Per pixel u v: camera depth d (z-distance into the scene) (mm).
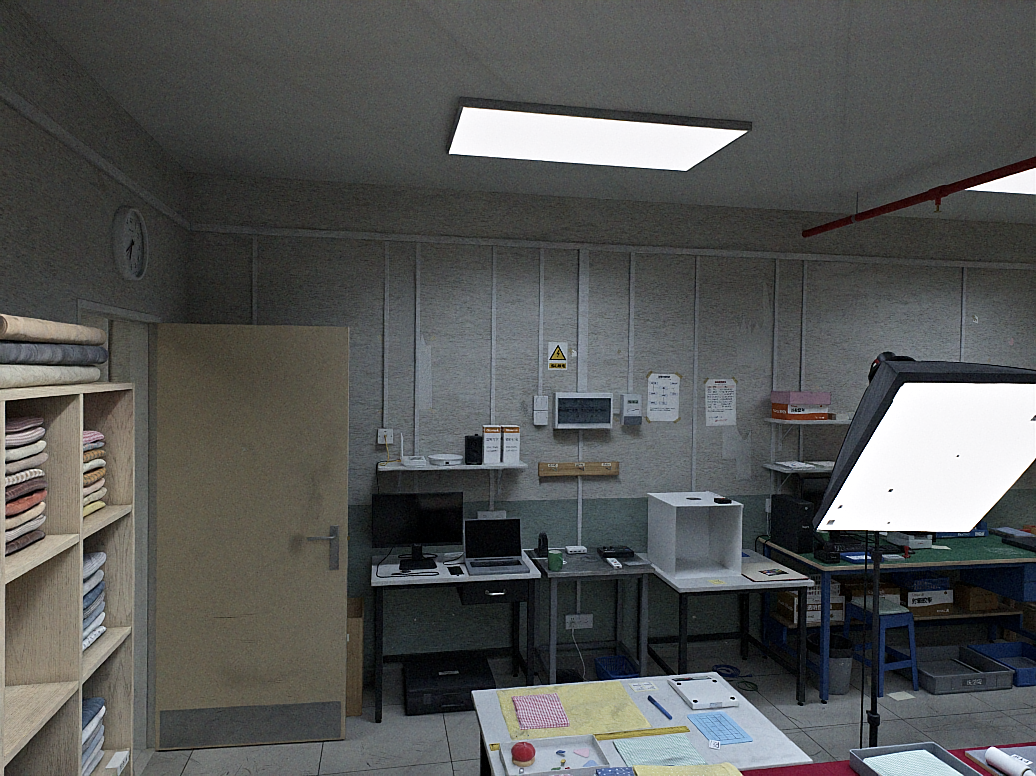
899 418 1876
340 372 3414
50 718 1651
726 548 4088
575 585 4313
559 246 4218
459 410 4145
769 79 2509
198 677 3365
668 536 3933
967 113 2826
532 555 4133
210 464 3348
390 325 4053
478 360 4159
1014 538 4456
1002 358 4876
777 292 4515
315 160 3567
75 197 2438
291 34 2216
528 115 2793
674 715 2219
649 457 4387
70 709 1659
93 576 1895
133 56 2397
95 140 2606
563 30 2163
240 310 3891
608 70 2447
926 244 4736
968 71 2434
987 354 4852
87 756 1840
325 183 3963
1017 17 2067
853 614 4208
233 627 3380
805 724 3687
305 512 3409
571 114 2783
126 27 2192
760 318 4512
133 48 2336
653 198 4263
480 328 4157
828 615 3905
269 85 2621
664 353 4389
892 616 4060
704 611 4487
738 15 2062
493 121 2866
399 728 3585
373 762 3278
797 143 3209
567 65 2410
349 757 3318
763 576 3908
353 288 4007
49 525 1639
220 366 3342
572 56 2341
